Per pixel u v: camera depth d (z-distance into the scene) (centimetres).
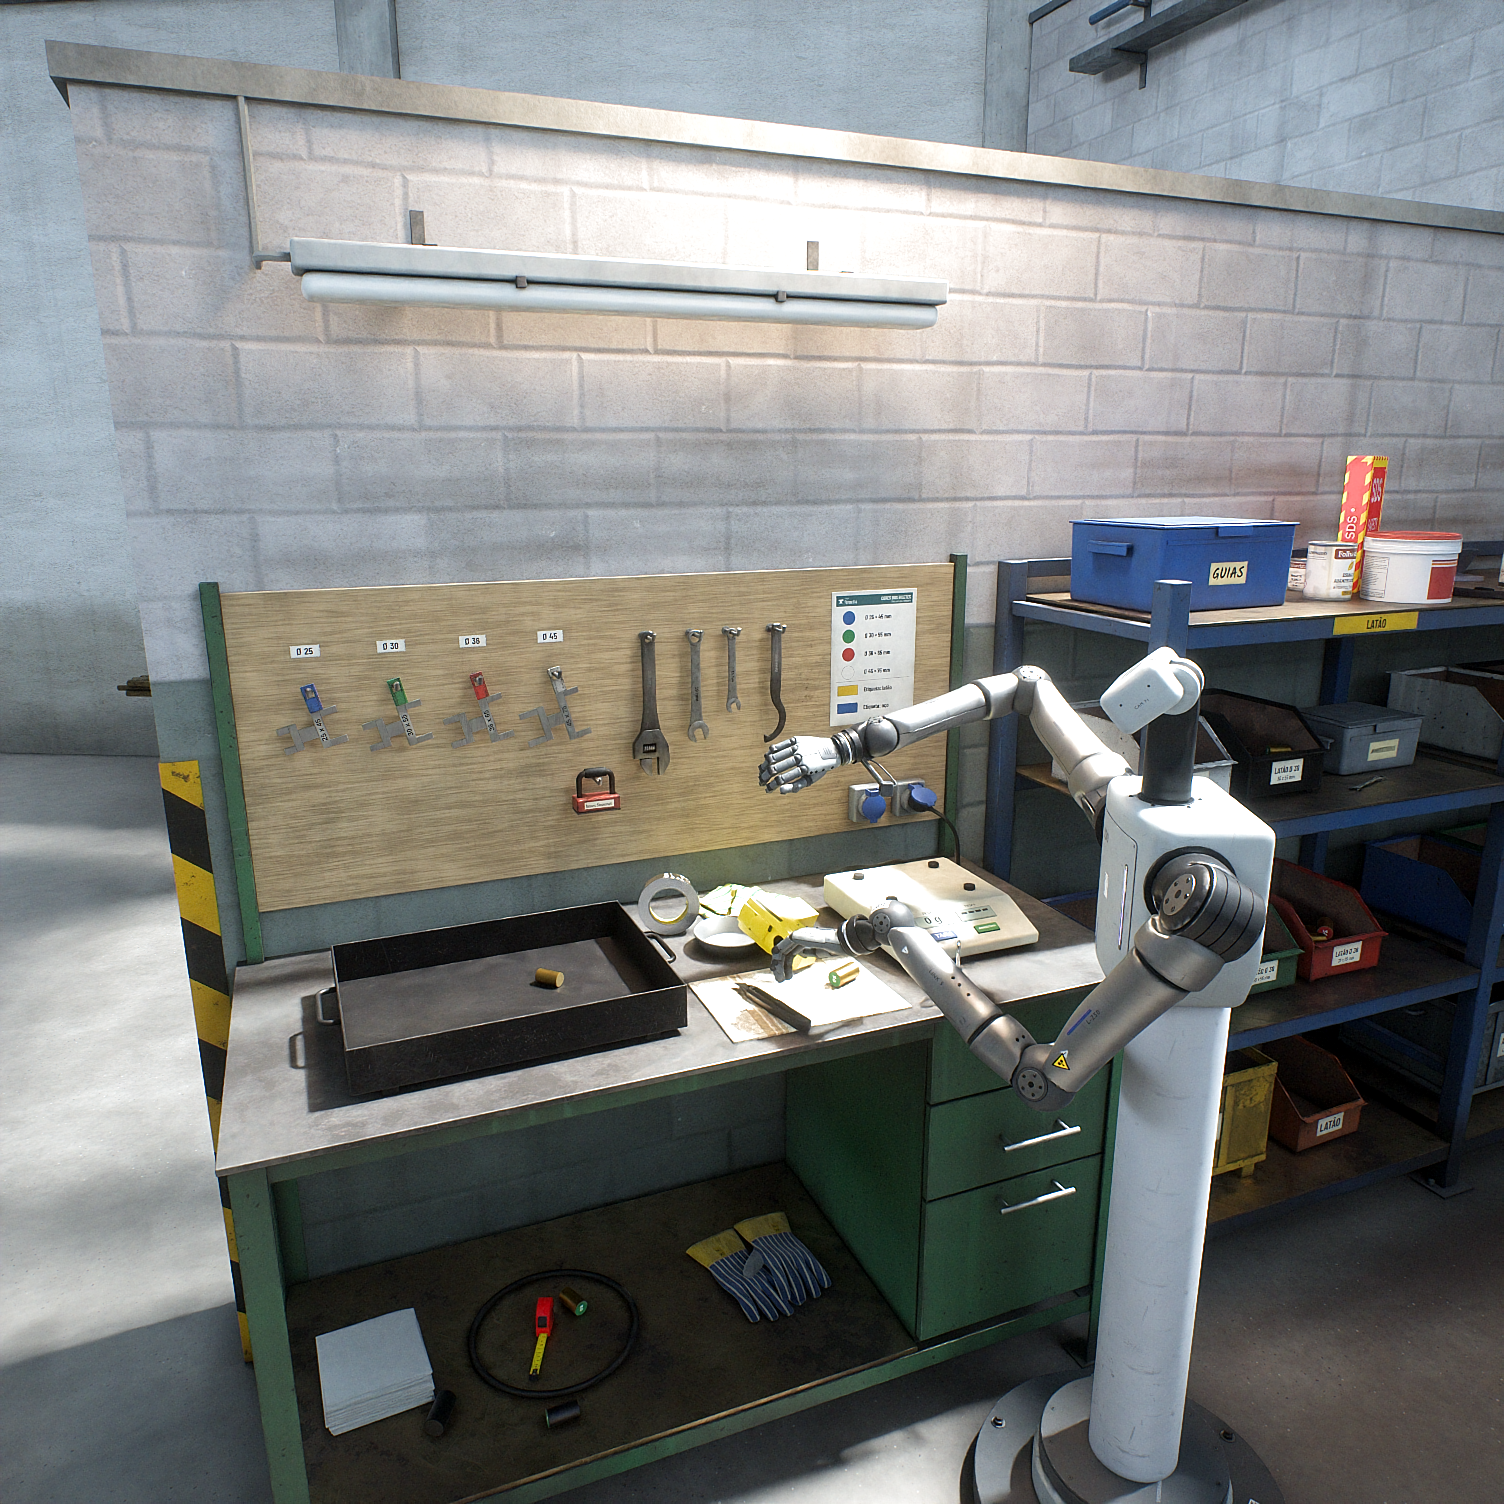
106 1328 239.5
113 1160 298.0
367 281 178.2
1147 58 491.5
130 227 178.3
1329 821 235.4
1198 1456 191.3
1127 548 227.2
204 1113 319.7
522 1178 245.1
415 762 212.7
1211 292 260.1
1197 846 151.4
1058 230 241.3
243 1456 208.3
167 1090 331.6
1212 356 264.4
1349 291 275.6
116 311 180.2
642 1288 225.7
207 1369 228.5
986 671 260.6
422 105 188.2
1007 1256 214.0
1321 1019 249.4
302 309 190.3
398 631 206.0
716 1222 245.4
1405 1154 275.0
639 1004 178.1
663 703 229.1
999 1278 214.6
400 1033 180.1
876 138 219.3
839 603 238.9
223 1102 163.7
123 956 423.0
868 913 215.3
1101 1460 190.2
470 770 217.1
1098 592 237.0
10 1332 238.4
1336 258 271.7
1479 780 255.5
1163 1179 172.3
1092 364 252.3
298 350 191.5
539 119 195.6
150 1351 233.2
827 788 248.6
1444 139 372.1
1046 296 243.9
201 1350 233.5
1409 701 287.1
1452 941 283.5
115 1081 336.5
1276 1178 266.1
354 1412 191.8
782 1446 210.1
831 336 227.3
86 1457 208.0
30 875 507.9
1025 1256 215.9
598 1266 232.0
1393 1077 309.7
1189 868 146.1
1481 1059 292.7
